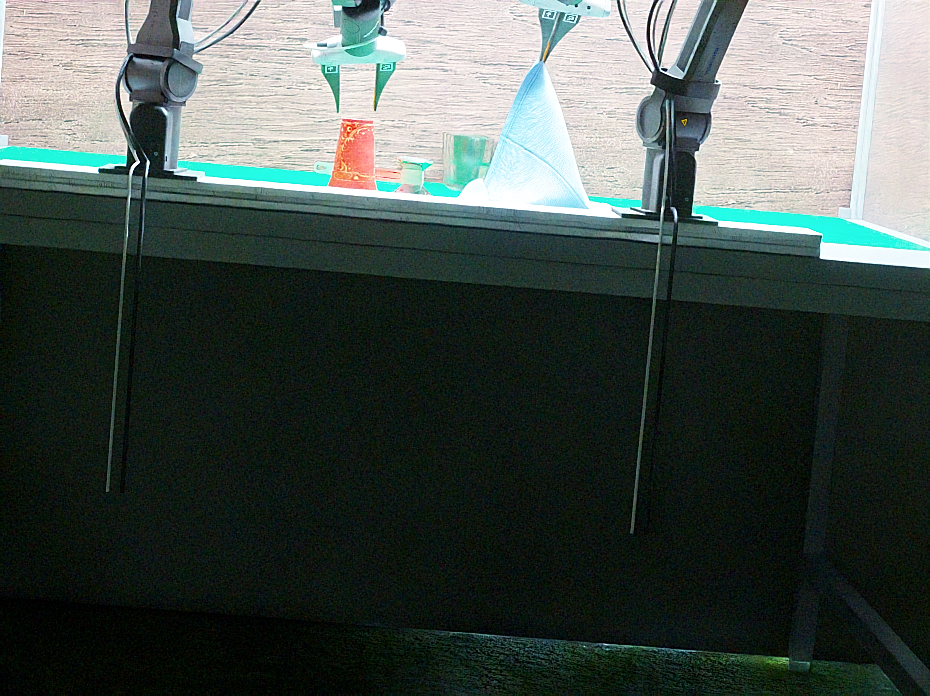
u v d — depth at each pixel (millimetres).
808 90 4182
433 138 4166
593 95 4168
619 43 4159
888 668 3517
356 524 4279
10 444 4237
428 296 4235
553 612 4313
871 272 3082
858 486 4307
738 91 4177
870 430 4296
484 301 4240
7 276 4201
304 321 4232
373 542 4284
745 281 3087
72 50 4123
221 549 4275
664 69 3087
